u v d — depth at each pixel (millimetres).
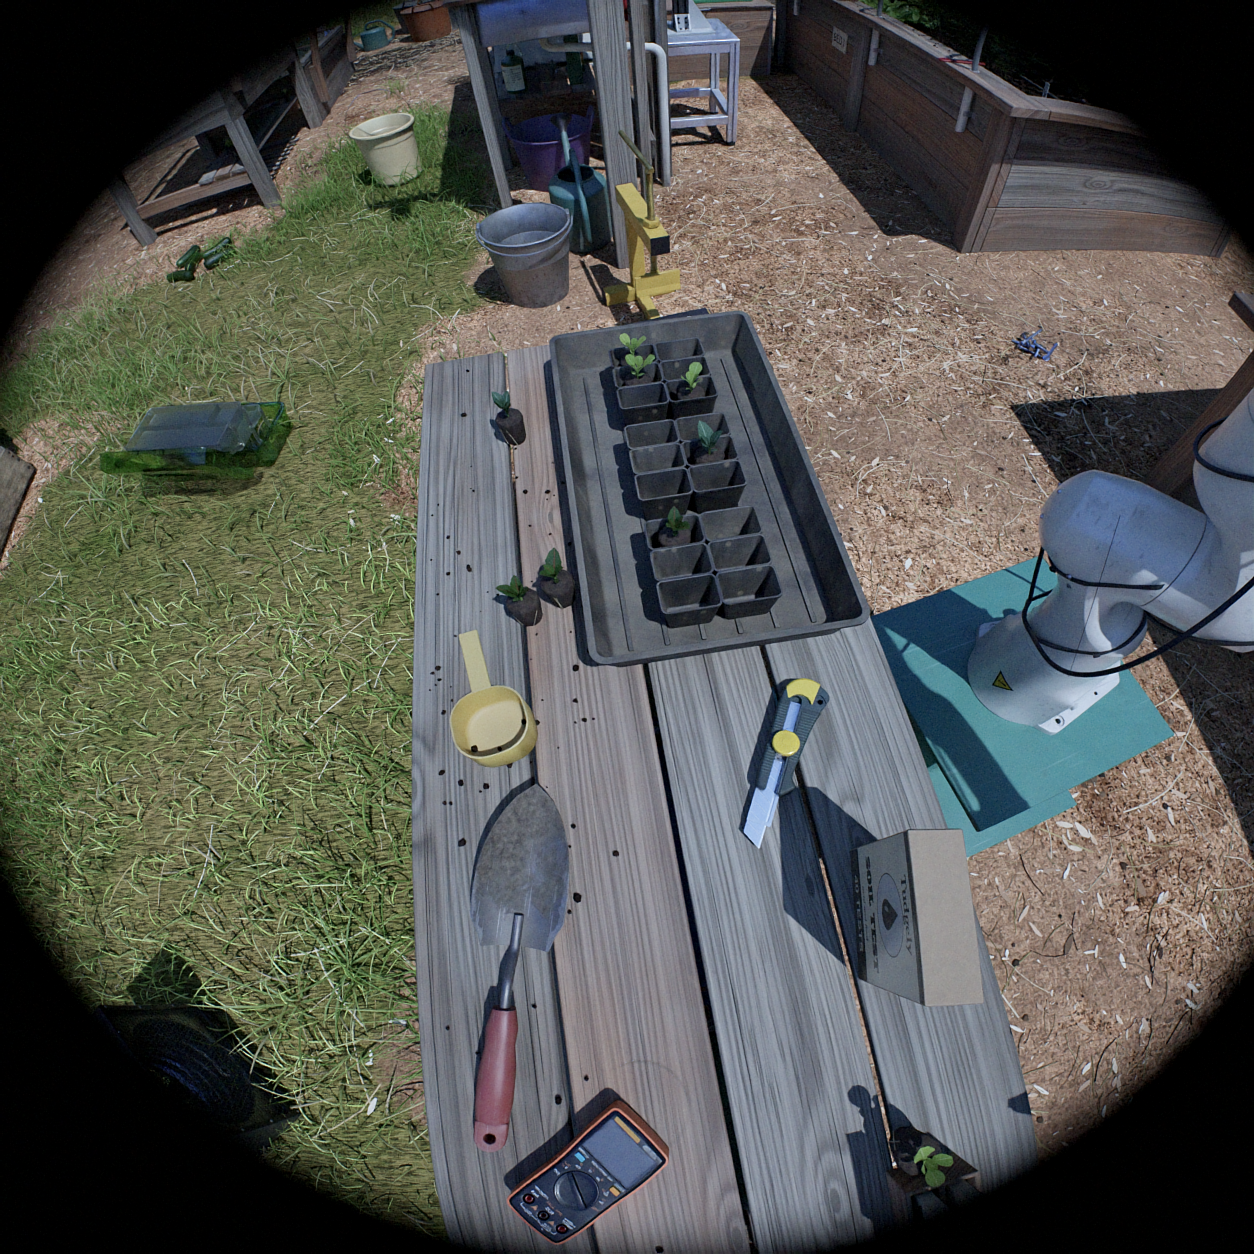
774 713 632
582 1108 468
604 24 1368
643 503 711
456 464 825
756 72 3018
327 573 1467
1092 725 793
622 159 1723
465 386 903
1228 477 404
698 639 674
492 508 784
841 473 1564
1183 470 1350
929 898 389
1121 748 775
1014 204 1880
